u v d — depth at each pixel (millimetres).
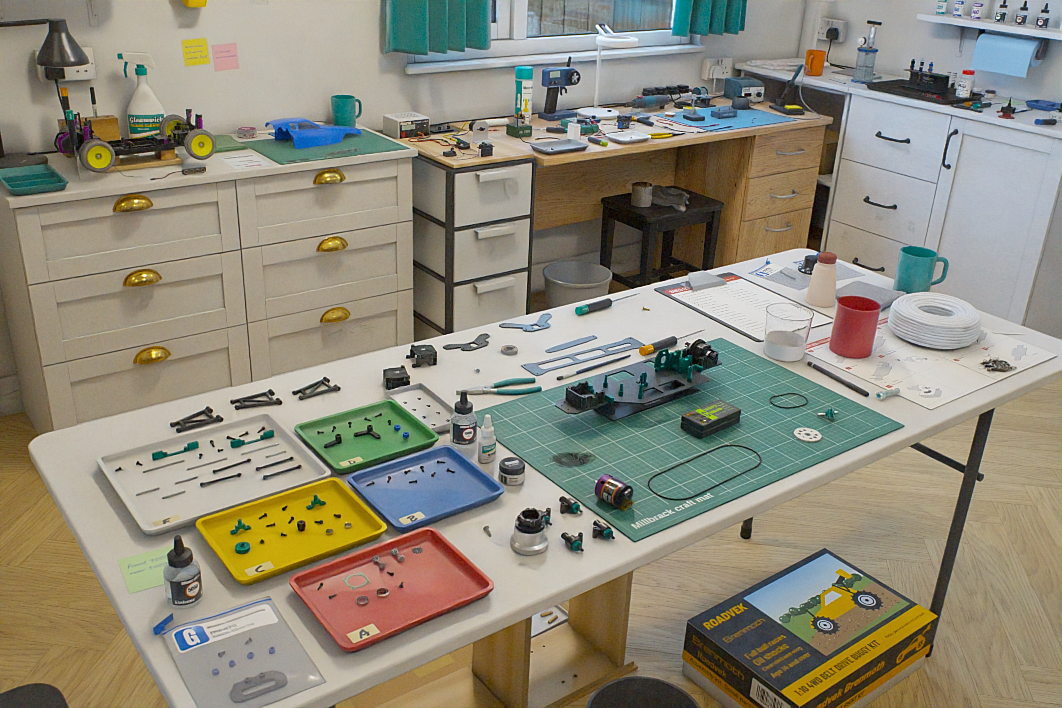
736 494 1478
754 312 2119
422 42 3304
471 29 3474
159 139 2806
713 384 1803
